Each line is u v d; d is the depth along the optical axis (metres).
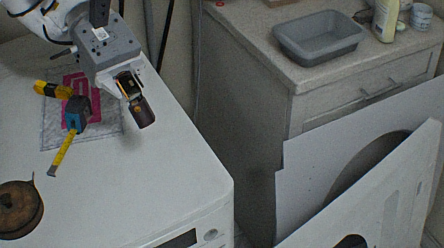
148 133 0.863
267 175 1.422
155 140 0.849
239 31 1.241
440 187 1.558
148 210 0.732
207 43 1.509
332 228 0.965
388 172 1.065
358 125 1.151
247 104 1.382
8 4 0.656
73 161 0.813
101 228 0.705
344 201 1.013
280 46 1.149
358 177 1.570
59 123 0.883
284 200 1.152
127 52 0.672
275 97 1.202
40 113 0.914
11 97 0.958
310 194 1.191
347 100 1.255
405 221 1.255
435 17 1.308
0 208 0.705
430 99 1.261
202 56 1.592
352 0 1.372
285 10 1.319
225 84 1.487
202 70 1.639
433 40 1.231
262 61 1.178
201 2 1.409
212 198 0.748
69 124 0.849
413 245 1.400
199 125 1.889
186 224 0.743
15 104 0.939
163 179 0.780
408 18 1.296
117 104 0.920
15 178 0.783
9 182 0.747
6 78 1.013
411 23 1.252
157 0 1.461
